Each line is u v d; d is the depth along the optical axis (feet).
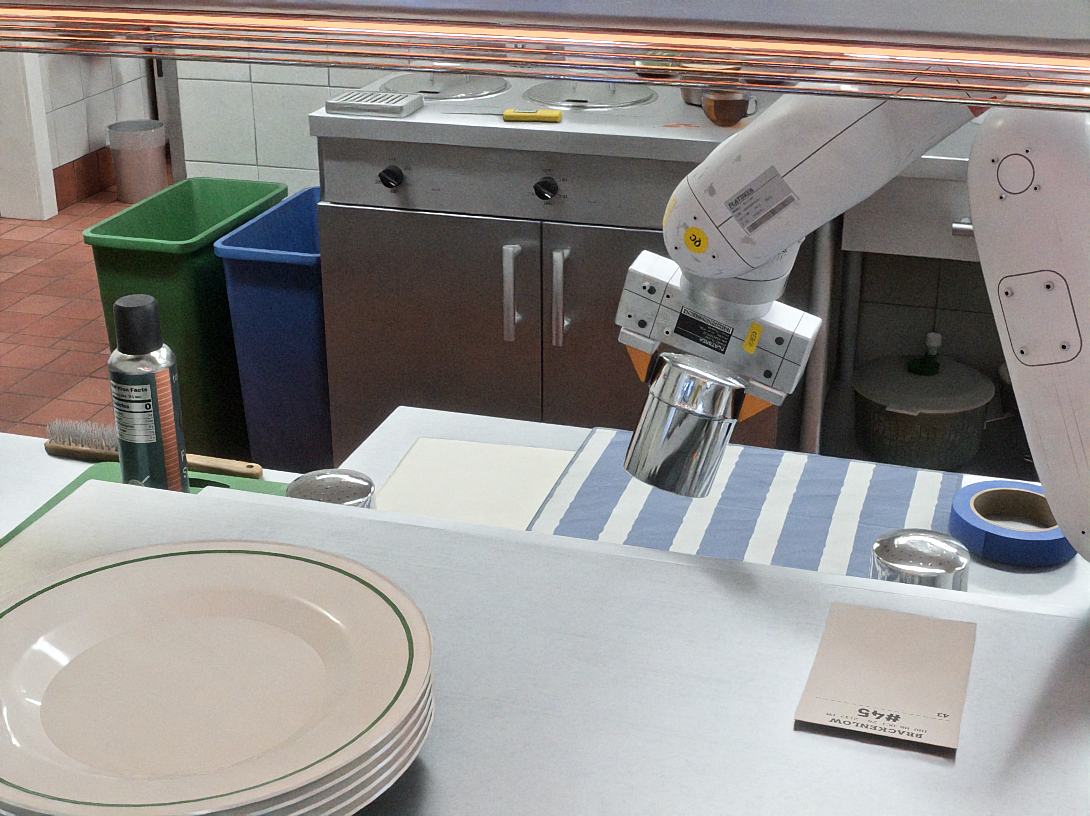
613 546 3.085
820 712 2.524
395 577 2.962
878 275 11.098
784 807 2.314
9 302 15.312
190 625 2.600
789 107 3.046
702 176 3.191
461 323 9.681
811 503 4.568
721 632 2.773
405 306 9.752
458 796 2.344
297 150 12.093
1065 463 2.698
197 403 11.285
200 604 2.638
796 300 9.597
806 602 2.867
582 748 2.455
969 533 4.271
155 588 2.648
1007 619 2.805
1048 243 2.589
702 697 2.584
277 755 2.206
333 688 2.408
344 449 10.304
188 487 5.036
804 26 1.446
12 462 5.590
